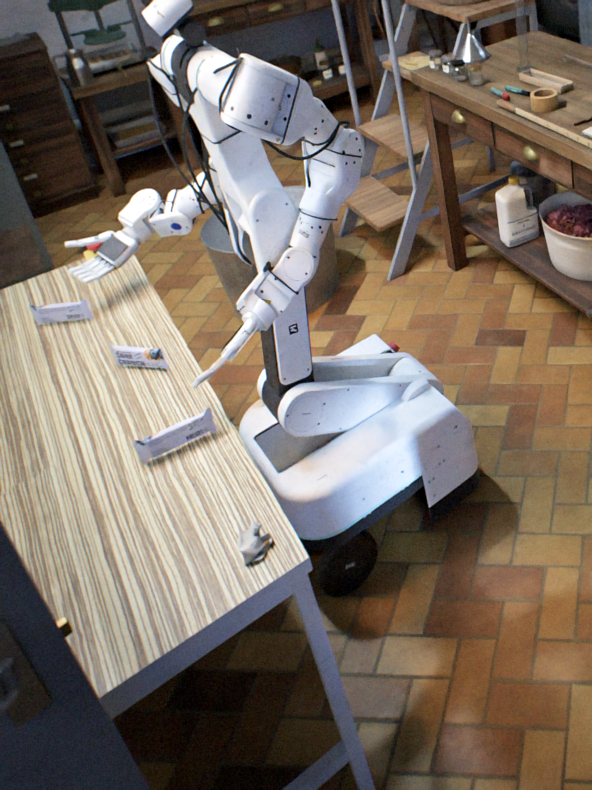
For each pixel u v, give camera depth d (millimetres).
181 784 1834
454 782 1796
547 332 3211
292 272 1816
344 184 1873
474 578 2251
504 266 3665
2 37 4535
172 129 4842
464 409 2854
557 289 3095
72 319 2090
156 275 3818
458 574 2264
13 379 1907
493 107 2838
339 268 3753
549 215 3291
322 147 1805
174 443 1644
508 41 3530
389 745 1875
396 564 2308
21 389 1872
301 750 1880
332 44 5894
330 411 2166
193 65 1659
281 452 2321
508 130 2841
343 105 5680
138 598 1356
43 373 1919
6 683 919
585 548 2309
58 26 4701
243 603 1340
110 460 1647
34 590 949
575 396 2872
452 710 1935
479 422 2791
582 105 2795
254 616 1376
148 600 1351
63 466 1642
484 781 1793
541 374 2990
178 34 1694
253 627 2167
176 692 2024
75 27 4760
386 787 1798
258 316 1783
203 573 1391
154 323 2070
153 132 4728
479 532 2387
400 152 3557
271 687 2018
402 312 3405
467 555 2317
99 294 2212
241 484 1564
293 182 4617
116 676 1238
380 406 2290
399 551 2347
